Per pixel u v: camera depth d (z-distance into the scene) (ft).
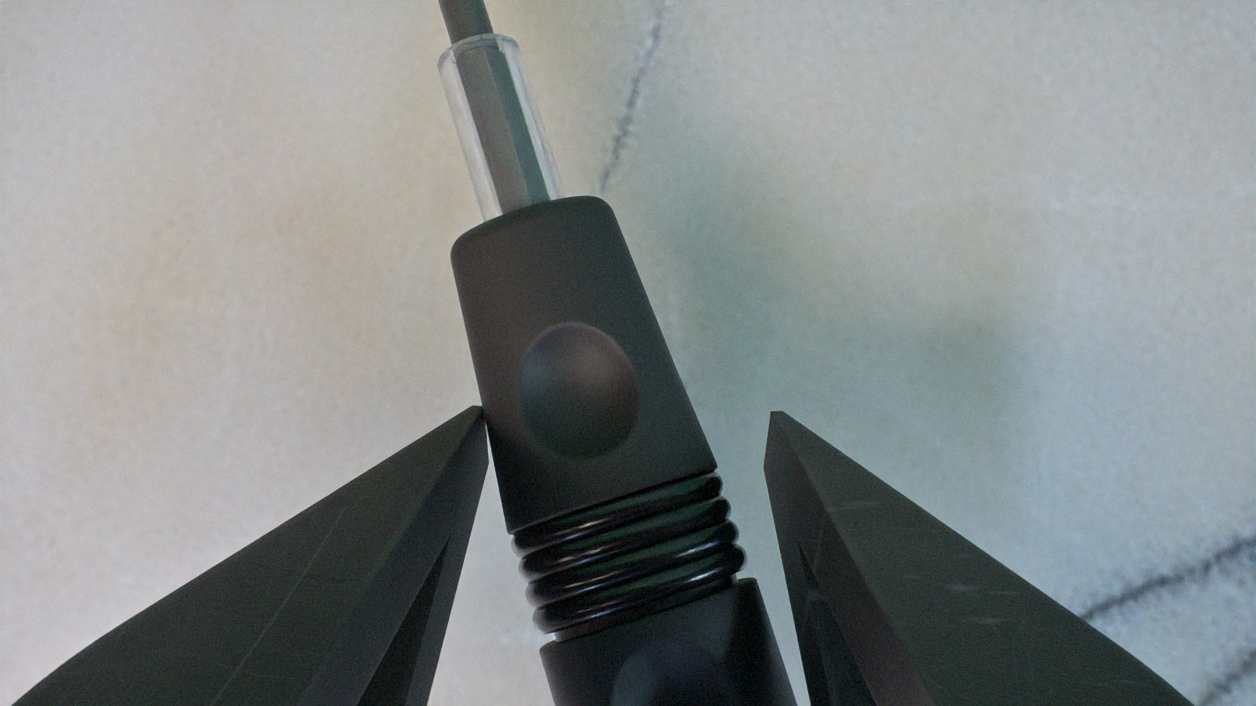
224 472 0.571
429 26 0.607
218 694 0.253
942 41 0.614
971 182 0.603
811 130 0.605
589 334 0.412
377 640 0.313
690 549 0.392
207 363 0.579
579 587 0.389
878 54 0.612
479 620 0.564
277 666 0.264
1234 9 0.620
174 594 0.290
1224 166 0.608
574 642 0.388
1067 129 0.608
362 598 0.295
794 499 0.395
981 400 0.586
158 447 0.572
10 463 0.569
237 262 0.587
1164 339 0.593
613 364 0.413
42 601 0.560
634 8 0.612
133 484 0.569
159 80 0.599
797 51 0.611
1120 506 0.580
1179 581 0.576
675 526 0.392
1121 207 0.603
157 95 0.598
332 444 0.575
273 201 0.592
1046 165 0.605
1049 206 0.602
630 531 0.390
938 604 0.297
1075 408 0.587
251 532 0.567
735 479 0.577
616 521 0.391
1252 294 0.598
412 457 0.381
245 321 0.582
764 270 0.593
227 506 0.569
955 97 0.609
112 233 0.587
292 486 0.571
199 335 0.581
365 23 0.607
